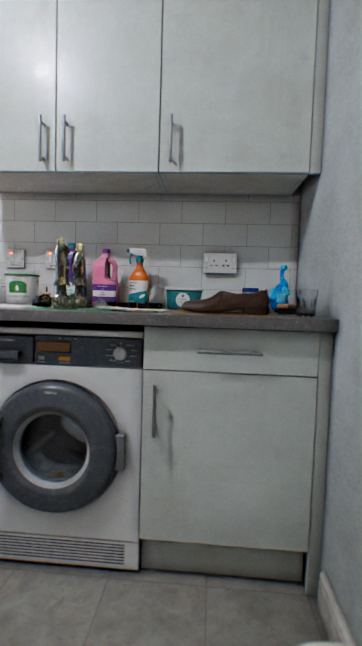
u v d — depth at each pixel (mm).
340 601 1077
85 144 1486
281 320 1181
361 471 965
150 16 1437
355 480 1001
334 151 1276
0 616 1158
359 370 1001
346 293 1116
